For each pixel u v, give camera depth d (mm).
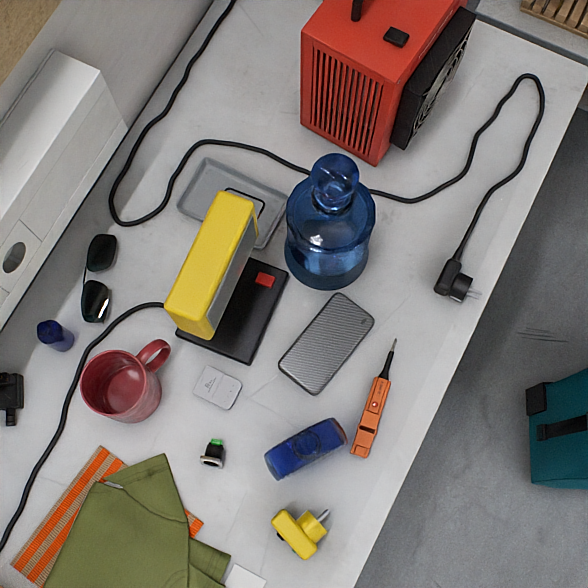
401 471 881
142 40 928
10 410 891
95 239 955
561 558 1650
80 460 888
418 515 1680
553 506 1681
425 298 939
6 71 674
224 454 888
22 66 722
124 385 909
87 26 796
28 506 874
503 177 985
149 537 841
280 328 931
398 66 782
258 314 917
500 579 1639
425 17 799
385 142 939
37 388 913
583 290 1822
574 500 1684
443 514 1680
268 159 995
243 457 887
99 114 788
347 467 883
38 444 894
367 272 950
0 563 856
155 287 947
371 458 885
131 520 848
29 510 872
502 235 962
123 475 875
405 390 908
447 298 939
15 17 650
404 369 915
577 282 1828
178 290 727
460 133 1003
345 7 803
